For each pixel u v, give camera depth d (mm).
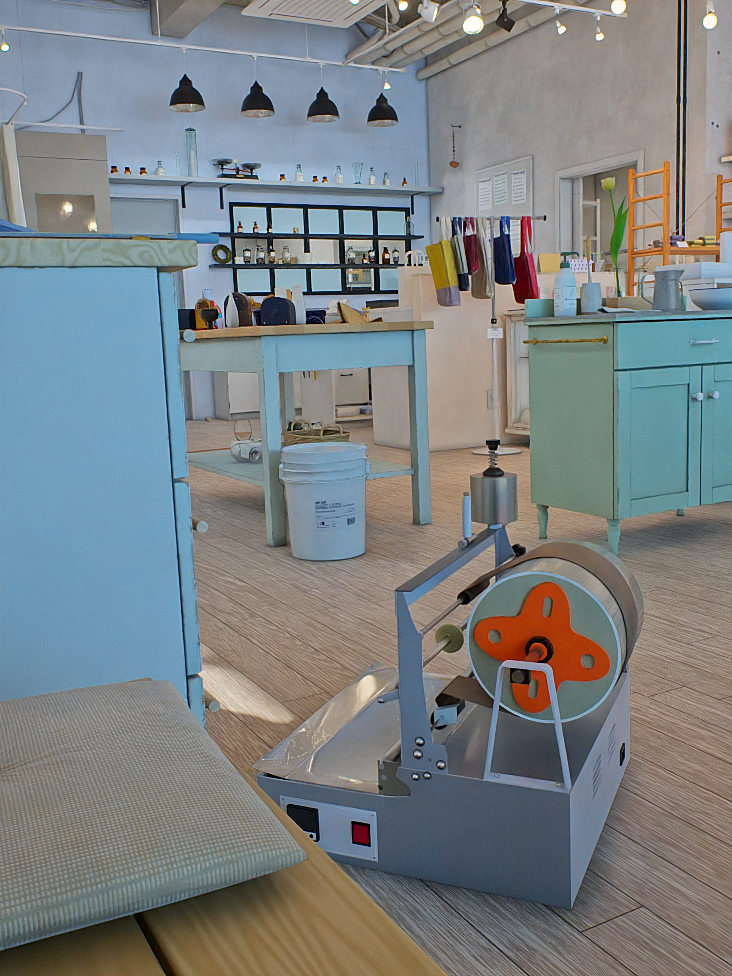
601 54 7901
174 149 8956
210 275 9261
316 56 9521
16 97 8258
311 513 3230
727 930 1195
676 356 3125
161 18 8464
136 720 690
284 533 3519
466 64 9501
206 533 3808
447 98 9841
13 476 1063
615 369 3033
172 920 530
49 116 8403
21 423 1061
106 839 534
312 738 1525
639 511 3127
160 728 680
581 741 1376
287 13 7680
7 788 584
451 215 10003
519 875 1271
